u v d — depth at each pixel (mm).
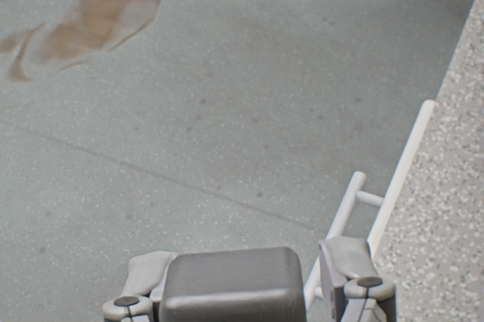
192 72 2012
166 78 2013
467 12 2001
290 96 1958
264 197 1864
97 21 2098
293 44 2015
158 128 1961
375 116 1915
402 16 2015
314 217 1832
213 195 1878
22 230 1893
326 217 1829
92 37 2080
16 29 2118
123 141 1957
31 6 2142
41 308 1814
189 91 1992
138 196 1897
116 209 1890
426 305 761
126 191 1905
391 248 786
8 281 1847
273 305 172
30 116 2010
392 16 2018
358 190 978
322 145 1900
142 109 1986
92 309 1802
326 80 1966
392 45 1985
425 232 788
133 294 269
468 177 806
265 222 1840
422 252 781
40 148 1972
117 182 1916
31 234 1887
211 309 173
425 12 2013
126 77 2026
